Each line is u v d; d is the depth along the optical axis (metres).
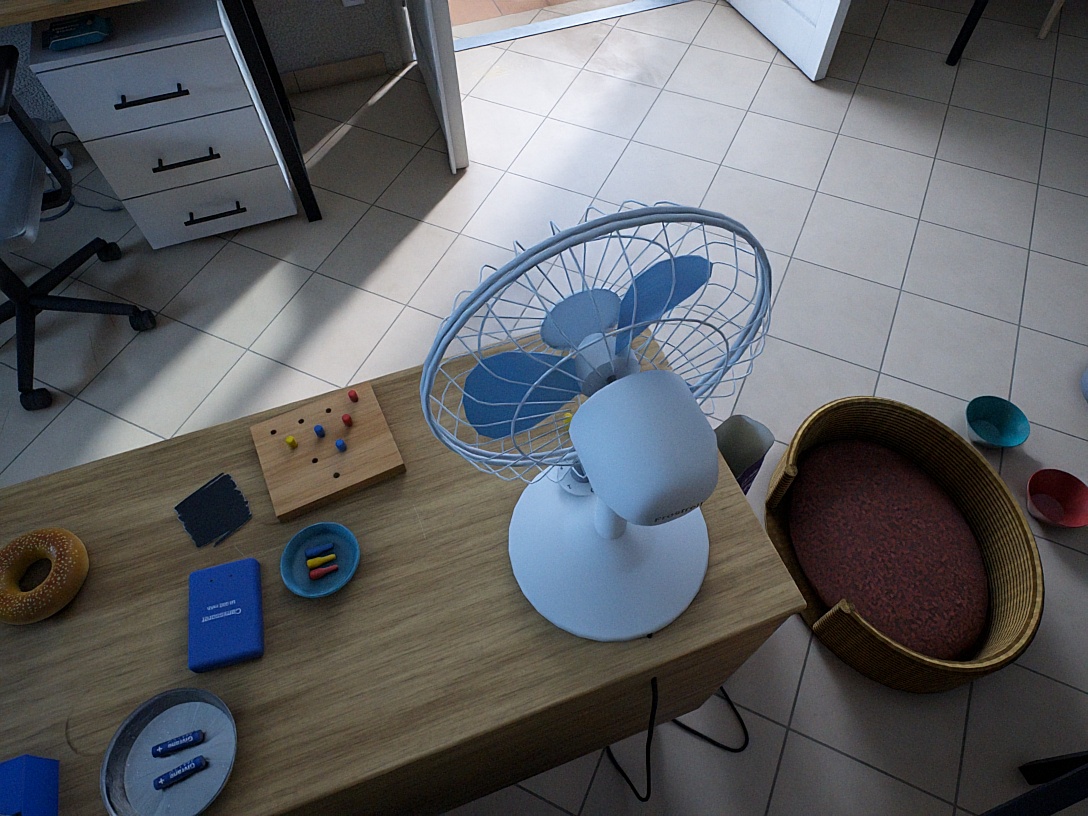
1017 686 1.374
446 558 0.762
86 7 1.425
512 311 1.912
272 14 2.251
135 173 1.807
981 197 2.127
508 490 0.805
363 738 0.666
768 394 1.753
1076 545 1.528
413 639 0.715
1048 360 1.796
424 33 2.205
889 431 1.595
